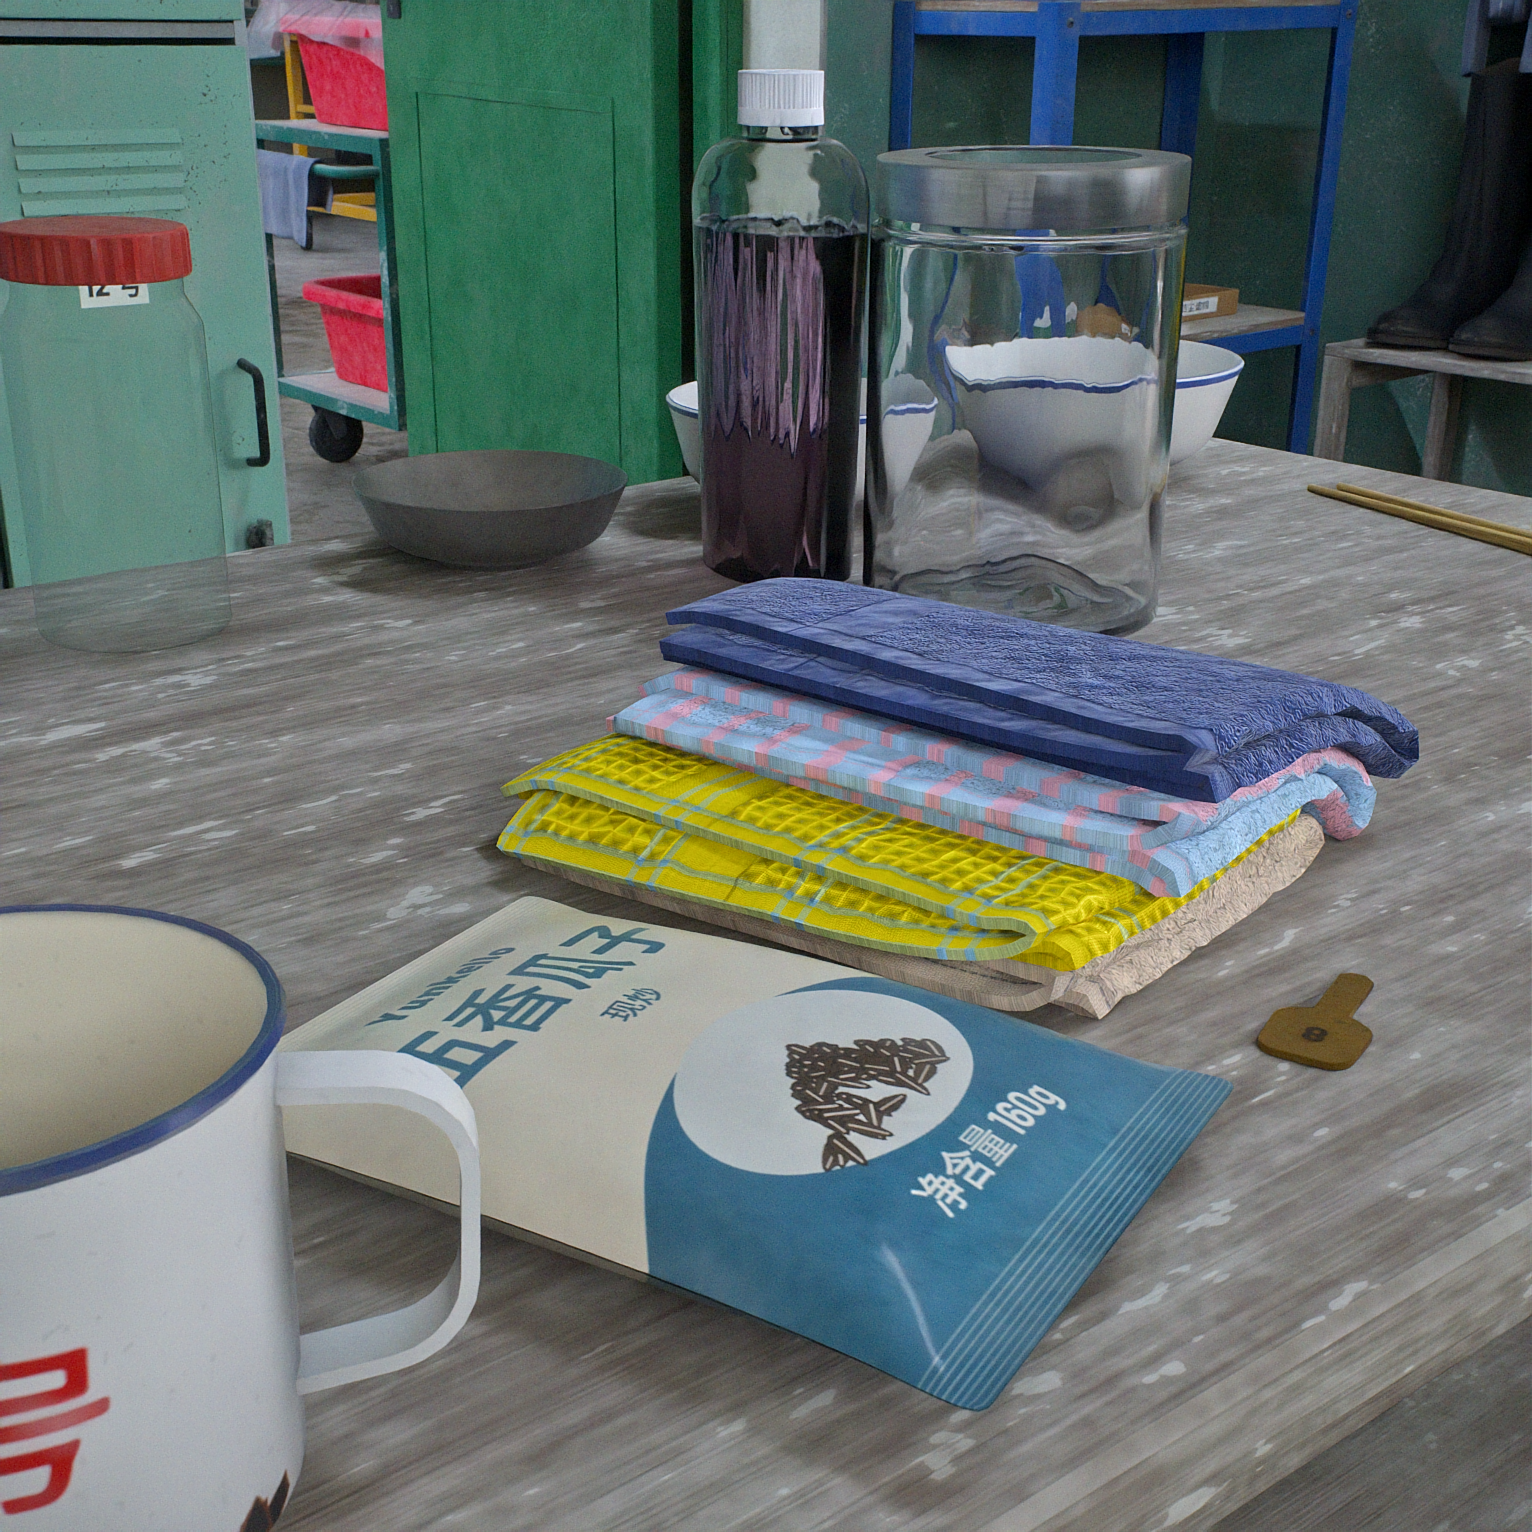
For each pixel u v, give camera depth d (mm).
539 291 3316
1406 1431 819
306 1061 336
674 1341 389
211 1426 319
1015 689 560
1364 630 821
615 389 3165
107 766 673
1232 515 999
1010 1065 434
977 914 503
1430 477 3093
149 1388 307
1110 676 571
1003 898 510
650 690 629
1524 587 879
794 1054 425
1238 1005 518
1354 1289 407
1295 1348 391
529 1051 430
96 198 1779
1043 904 501
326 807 640
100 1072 373
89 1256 294
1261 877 575
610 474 936
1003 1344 362
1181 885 516
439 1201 405
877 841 543
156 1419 310
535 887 584
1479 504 1018
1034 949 497
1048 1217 395
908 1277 370
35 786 656
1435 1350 423
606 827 574
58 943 364
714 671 627
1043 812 531
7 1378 294
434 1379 379
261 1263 325
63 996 368
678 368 3078
